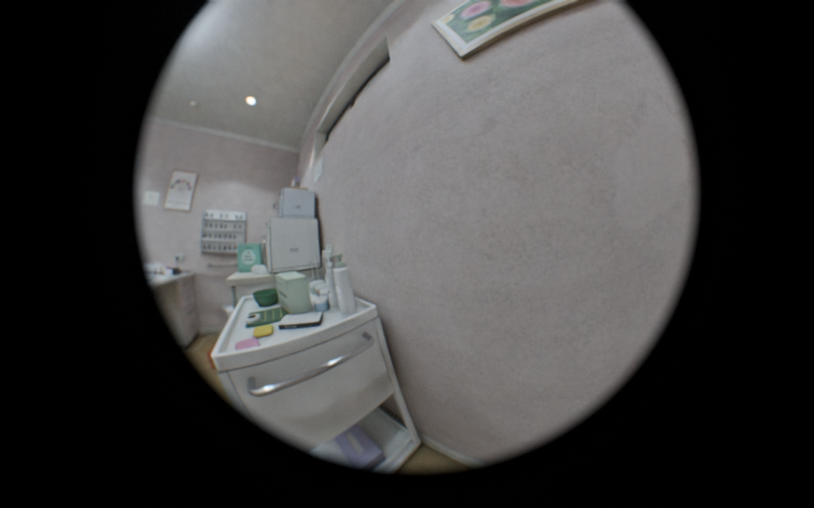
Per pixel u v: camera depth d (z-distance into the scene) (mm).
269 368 103
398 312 341
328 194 749
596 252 123
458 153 290
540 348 134
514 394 121
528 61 198
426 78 373
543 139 190
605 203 123
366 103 596
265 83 912
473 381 180
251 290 376
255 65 700
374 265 423
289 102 1250
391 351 341
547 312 149
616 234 106
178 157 565
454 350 228
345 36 830
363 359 246
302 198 786
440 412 189
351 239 528
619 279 90
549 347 126
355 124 632
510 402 116
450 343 237
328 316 310
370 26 798
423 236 321
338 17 660
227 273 871
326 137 1384
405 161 384
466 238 260
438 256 292
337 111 1179
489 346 189
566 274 146
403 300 335
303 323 240
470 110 279
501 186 231
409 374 284
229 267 915
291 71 940
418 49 420
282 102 1208
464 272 252
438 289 280
